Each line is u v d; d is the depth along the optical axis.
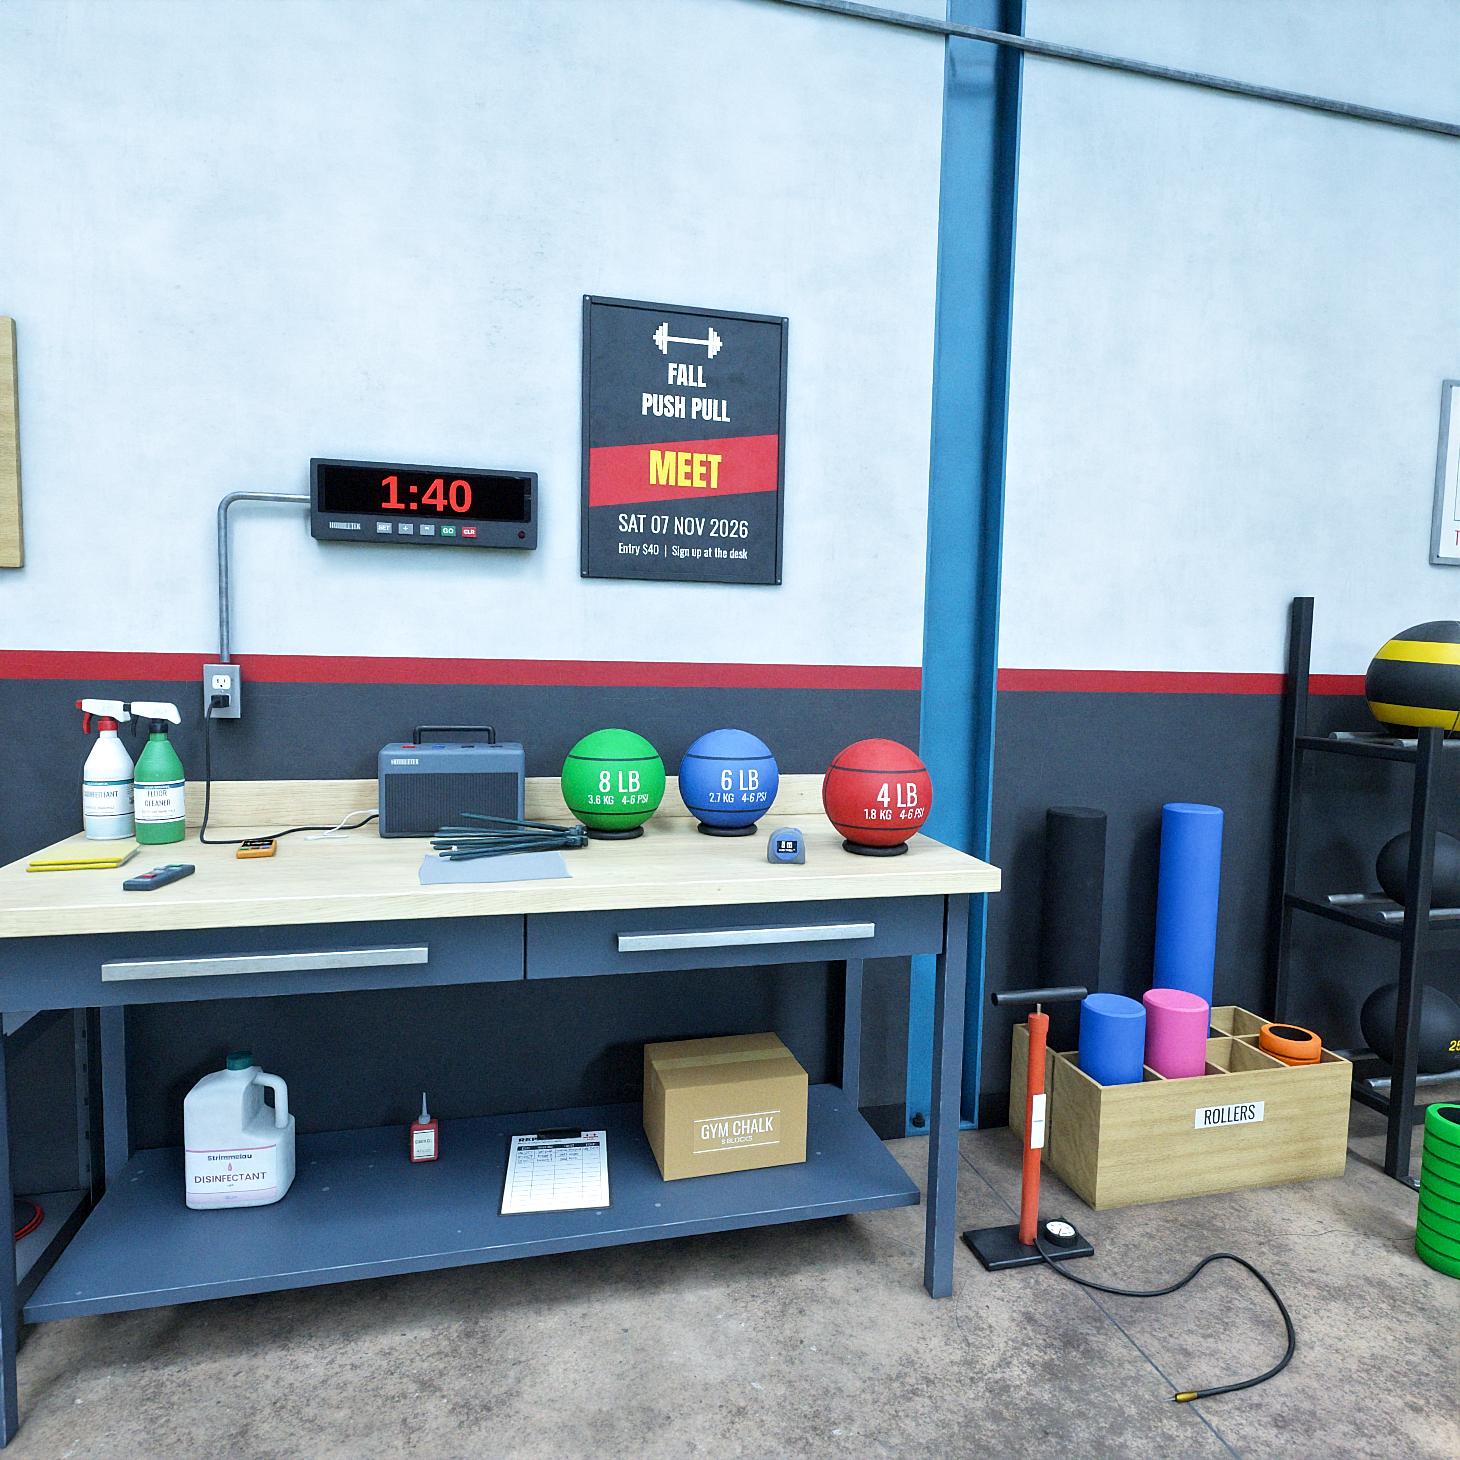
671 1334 1.807
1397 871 2.585
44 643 1.974
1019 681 2.538
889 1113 2.543
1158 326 2.556
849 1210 1.936
